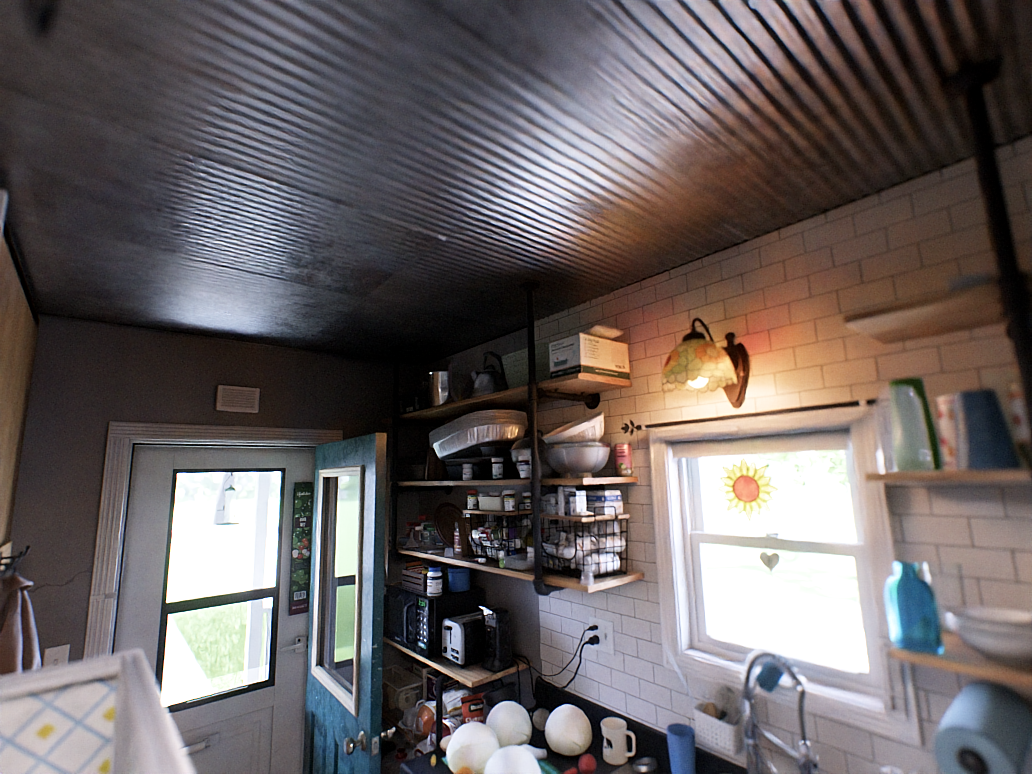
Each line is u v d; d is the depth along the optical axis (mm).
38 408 1952
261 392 2486
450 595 2235
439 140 1045
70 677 971
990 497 1075
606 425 1911
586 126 1012
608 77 884
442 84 888
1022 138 1085
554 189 1231
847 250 1328
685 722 1564
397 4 741
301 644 2518
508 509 1966
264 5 737
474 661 2070
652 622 1685
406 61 837
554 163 1132
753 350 1499
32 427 1934
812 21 785
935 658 895
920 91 941
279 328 2273
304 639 2544
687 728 1516
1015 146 1092
